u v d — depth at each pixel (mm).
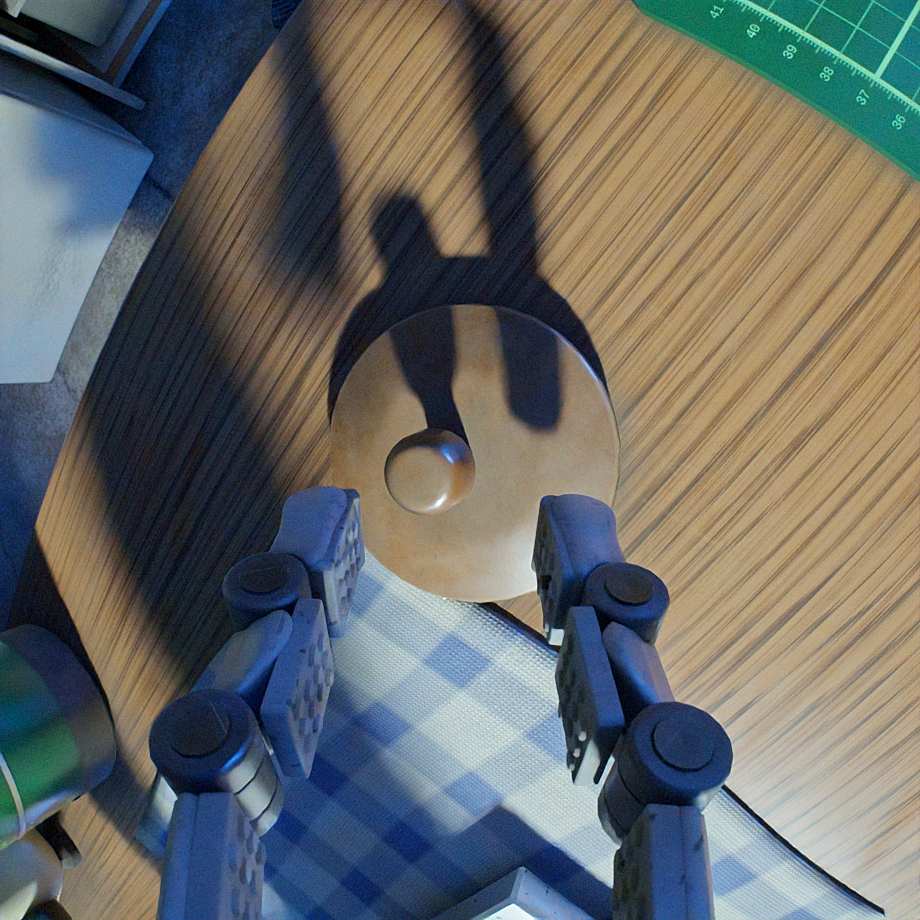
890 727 118
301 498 96
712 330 122
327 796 172
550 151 126
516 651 144
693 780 53
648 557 133
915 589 114
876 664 118
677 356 125
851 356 113
